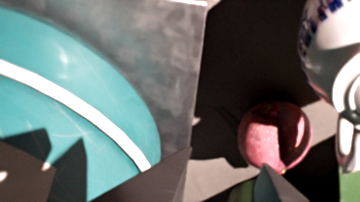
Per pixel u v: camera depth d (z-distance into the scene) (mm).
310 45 365
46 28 275
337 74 346
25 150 234
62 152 246
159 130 352
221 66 515
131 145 279
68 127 255
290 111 503
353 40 337
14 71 244
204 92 548
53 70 264
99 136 269
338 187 650
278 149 493
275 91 531
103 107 278
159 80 314
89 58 284
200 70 524
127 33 288
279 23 463
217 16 467
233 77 524
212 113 572
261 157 501
